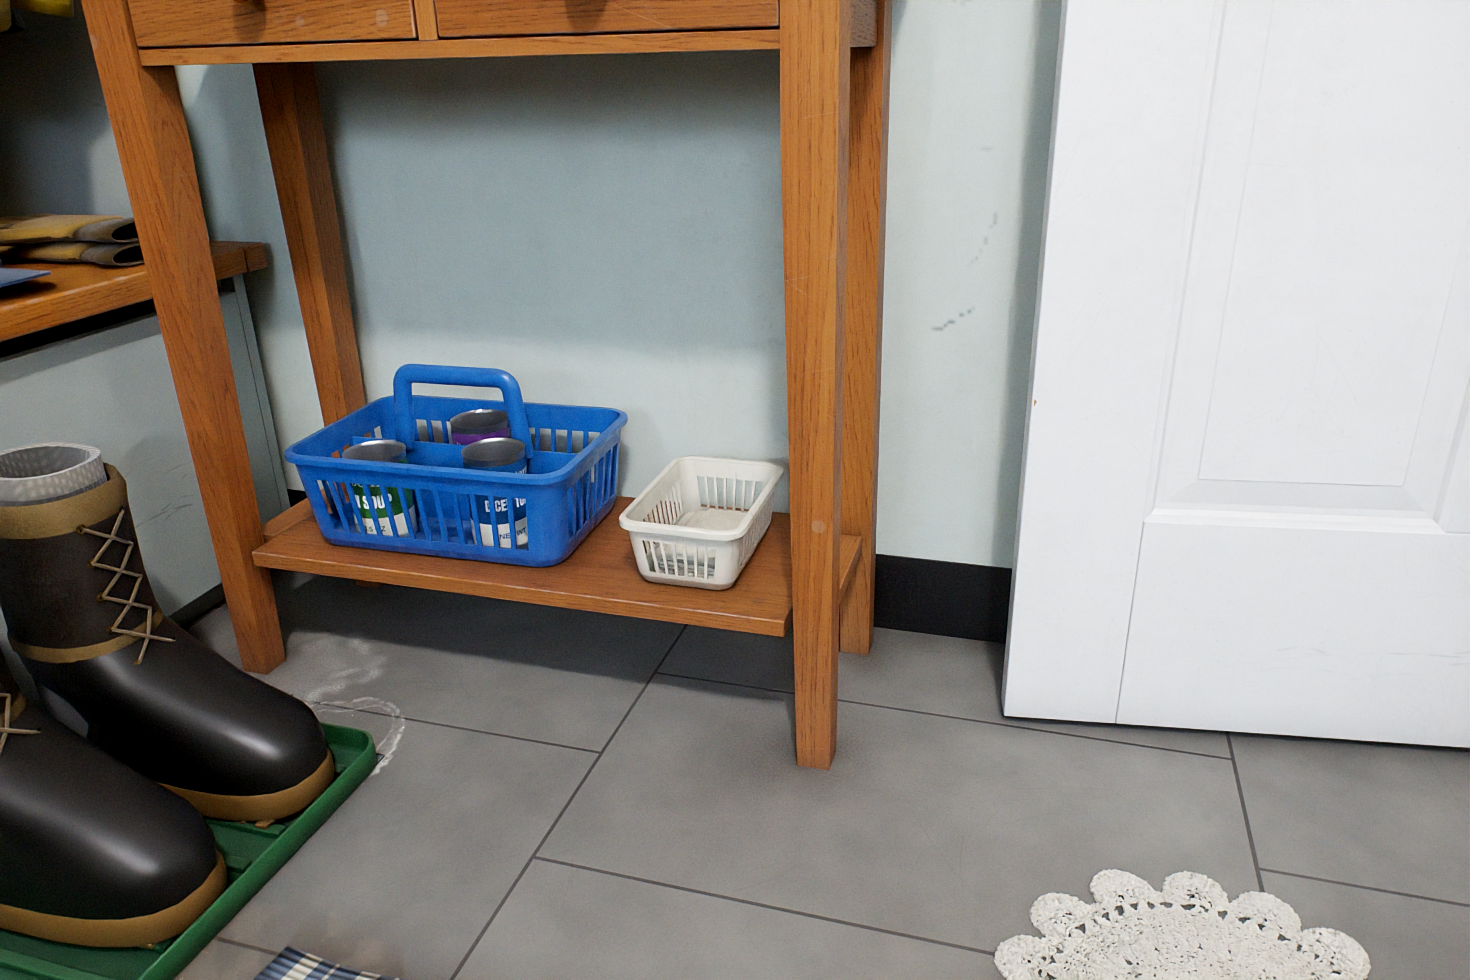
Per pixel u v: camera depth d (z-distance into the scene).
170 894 0.816
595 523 1.168
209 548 1.308
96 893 0.800
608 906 0.868
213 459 1.105
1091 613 1.021
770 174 1.105
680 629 1.279
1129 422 0.942
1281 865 0.891
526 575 1.078
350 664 1.224
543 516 1.054
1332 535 0.954
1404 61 0.804
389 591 1.389
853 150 0.993
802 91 0.789
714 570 1.046
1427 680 0.994
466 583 1.073
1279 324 0.892
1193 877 0.872
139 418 1.189
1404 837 0.919
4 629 1.054
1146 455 0.952
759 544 1.131
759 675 1.181
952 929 0.836
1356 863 0.891
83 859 0.800
